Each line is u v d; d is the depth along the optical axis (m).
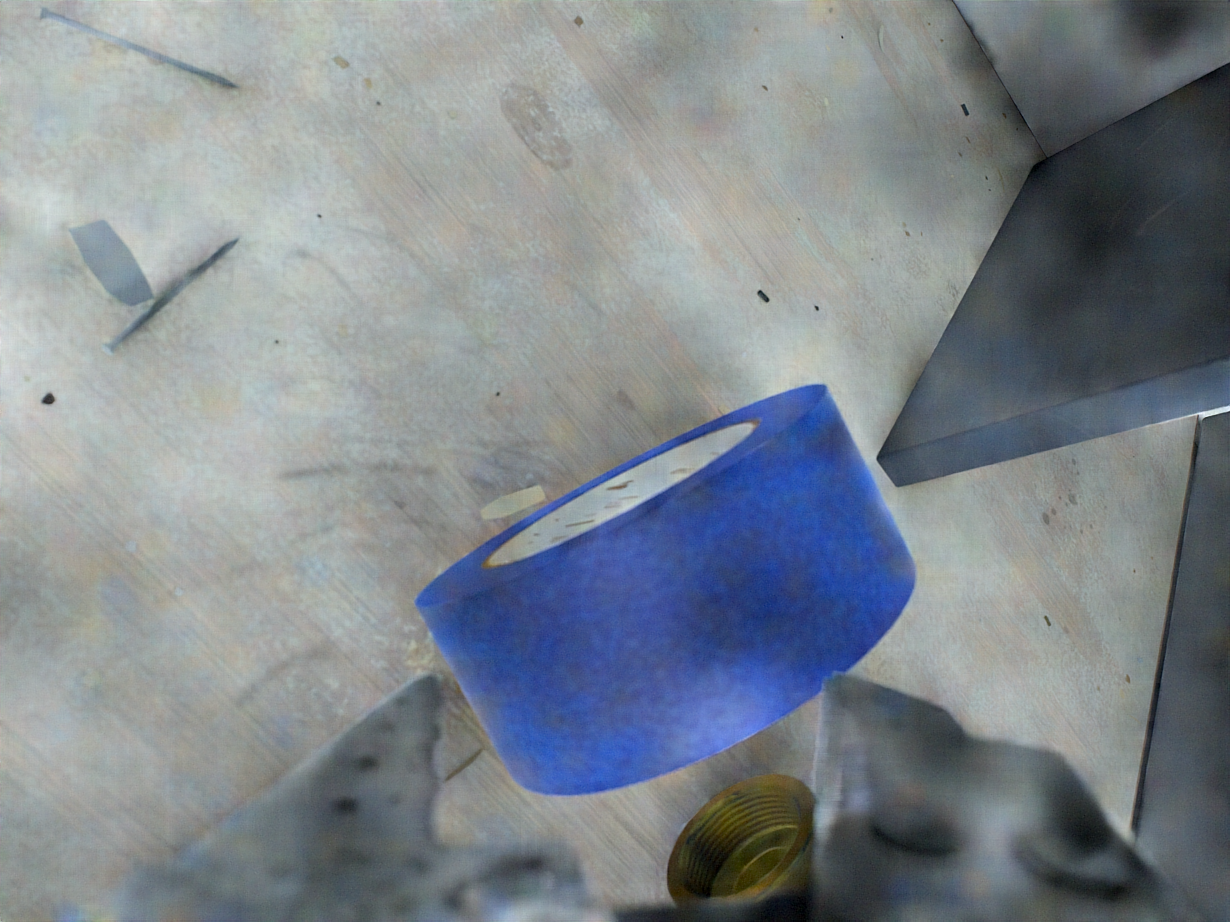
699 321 0.333
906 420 0.390
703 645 0.154
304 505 0.221
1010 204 0.547
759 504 0.158
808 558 0.161
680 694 0.155
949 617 0.386
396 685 0.223
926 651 0.369
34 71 0.207
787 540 0.160
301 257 0.238
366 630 0.222
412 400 0.248
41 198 0.201
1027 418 0.324
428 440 0.248
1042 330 0.372
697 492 0.154
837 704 0.108
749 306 0.355
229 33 0.242
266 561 0.211
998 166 0.551
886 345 0.412
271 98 0.245
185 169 0.224
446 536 0.243
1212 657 0.490
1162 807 0.439
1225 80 0.470
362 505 0.230
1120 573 0.507
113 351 0.199
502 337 0.273
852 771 0.070
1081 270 0.395
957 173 0.510
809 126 0.420
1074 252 0.417
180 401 0.209
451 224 0.273
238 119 0.237
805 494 0.164
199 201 0.224
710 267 0.346
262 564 0.211
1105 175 0.475
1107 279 0.369
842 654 0.161
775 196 0.387
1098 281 0.374
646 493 0.249
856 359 0.393
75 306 0.200
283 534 0.216
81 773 0.177
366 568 0.227
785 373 0.358
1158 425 0.608
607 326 0.303
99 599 0.188
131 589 0.192
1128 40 0.540
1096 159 0.507
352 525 0.227
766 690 0.156
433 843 0.065
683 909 0.055
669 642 0.154
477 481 0.254
